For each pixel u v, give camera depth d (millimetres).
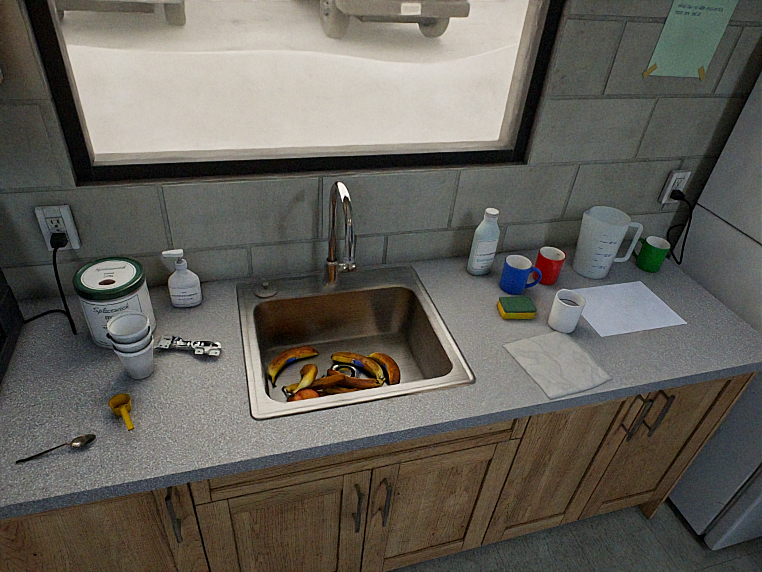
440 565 1808
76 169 1250
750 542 1969
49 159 1193
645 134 1633
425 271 1629
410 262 1662
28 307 1352
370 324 1605
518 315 1466
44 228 1262
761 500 1689
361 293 1531
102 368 1208
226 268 1495
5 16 1018
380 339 1613
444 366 1360
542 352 1371
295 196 1422
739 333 1507
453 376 1275
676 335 1476
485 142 1700
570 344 1405
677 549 1923
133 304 1218
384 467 1278
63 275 1369
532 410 1238
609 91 1502
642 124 1606
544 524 1760
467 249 1710
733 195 1658
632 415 1476
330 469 1219
